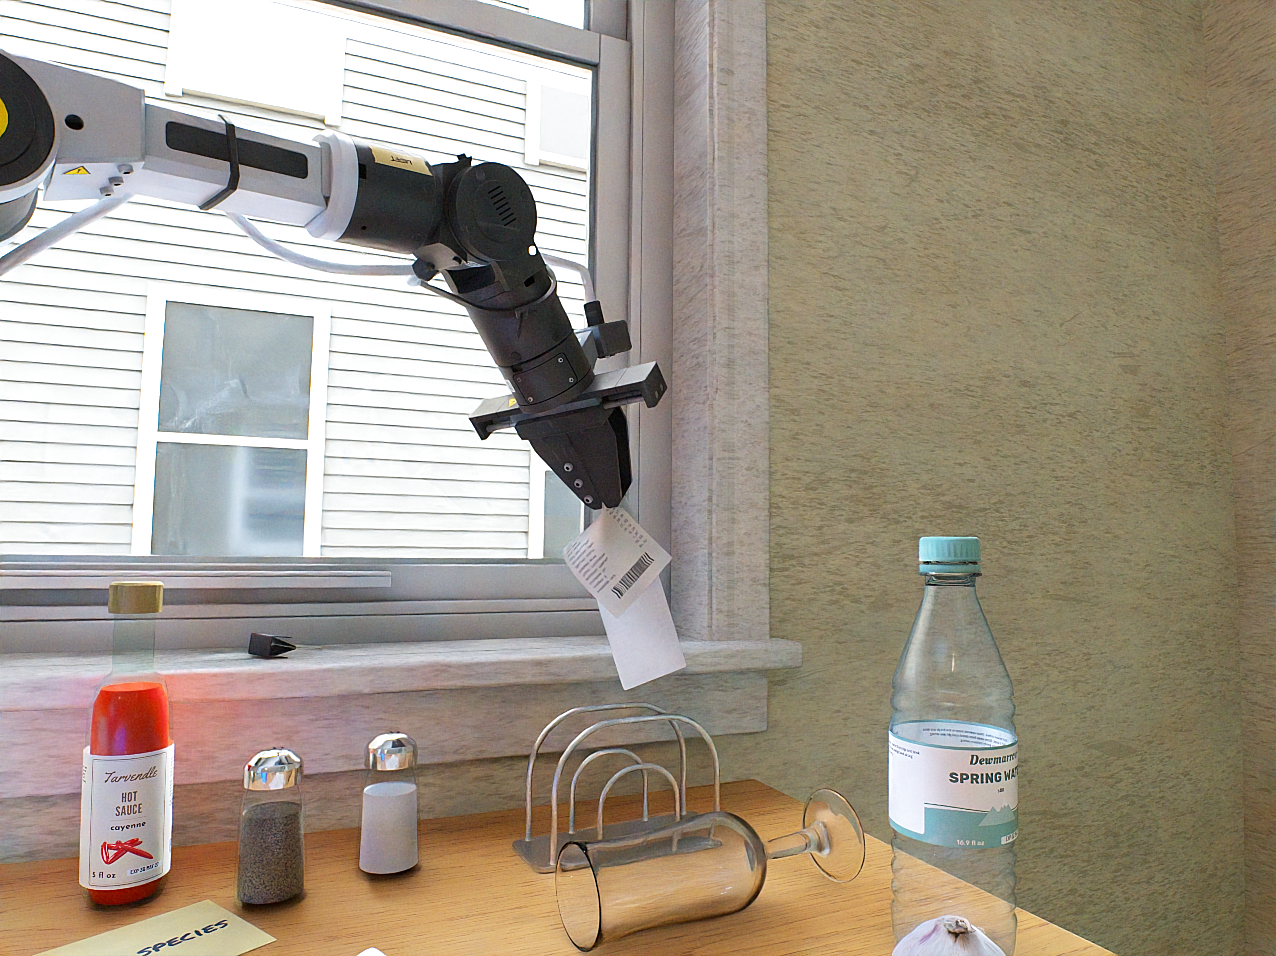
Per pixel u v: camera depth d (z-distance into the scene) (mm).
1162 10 1135
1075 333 1000
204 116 374
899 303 881
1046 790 926
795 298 824
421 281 523
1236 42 1130
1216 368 1123
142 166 356
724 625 752
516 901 467
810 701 798
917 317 891
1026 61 1000
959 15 955
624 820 610
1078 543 976
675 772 732
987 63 969
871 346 861
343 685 580
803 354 823
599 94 844
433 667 607
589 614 788
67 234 375
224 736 572
